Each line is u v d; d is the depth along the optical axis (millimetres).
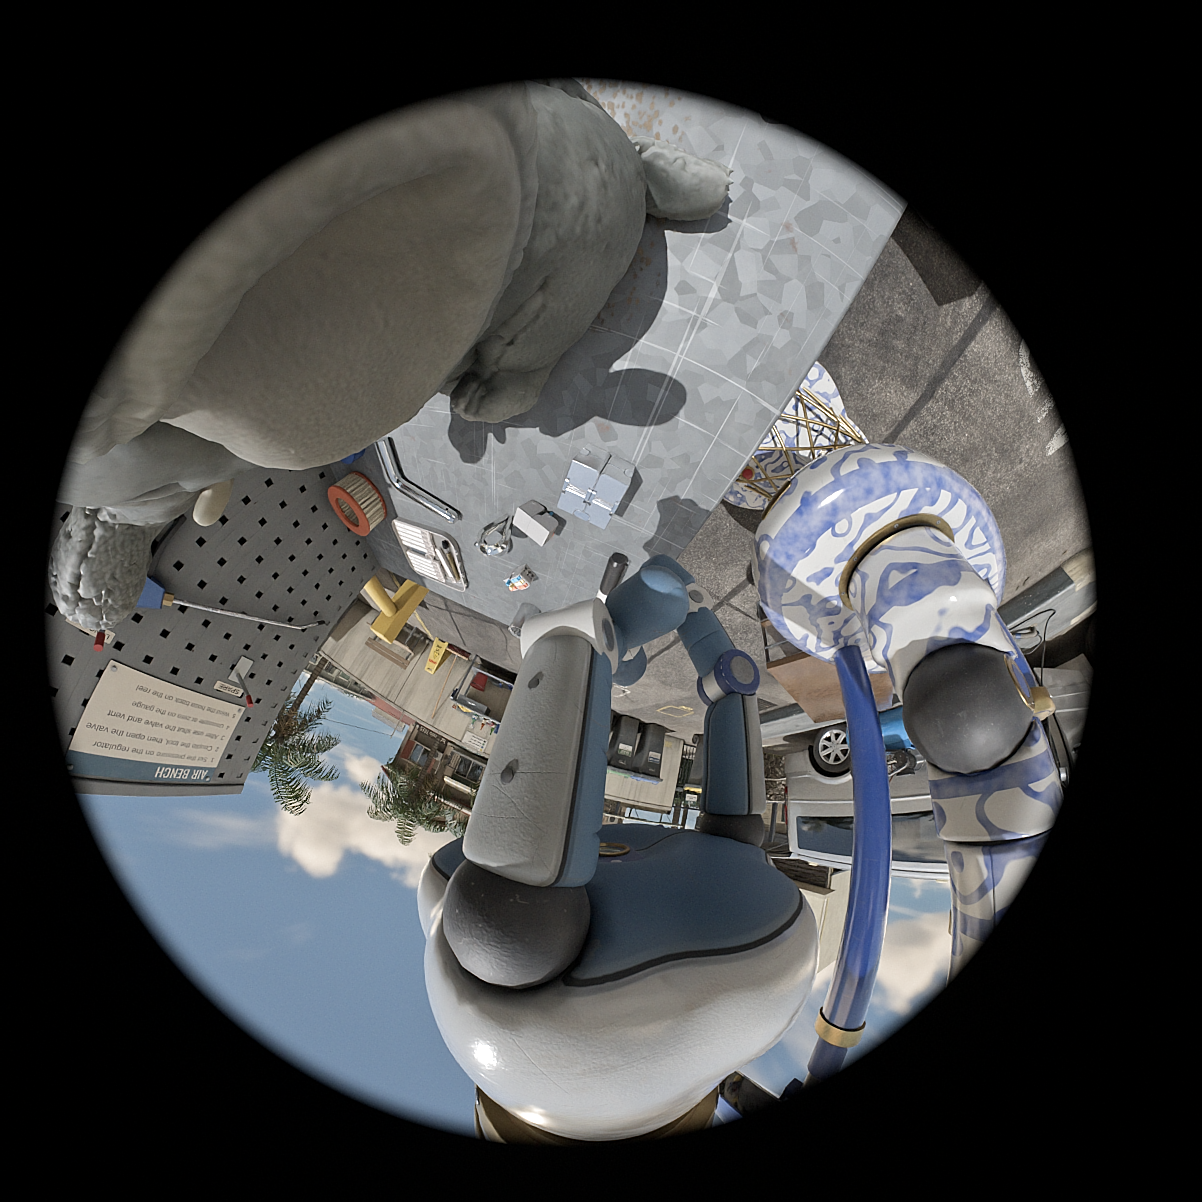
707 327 71
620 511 194
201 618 106
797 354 60
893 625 114
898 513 104
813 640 274
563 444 160
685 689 2406
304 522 230
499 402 103
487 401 101
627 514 194
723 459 129
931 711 63
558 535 238
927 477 70
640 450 147
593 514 161
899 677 109
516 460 182
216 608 121
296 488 196
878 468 101
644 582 62
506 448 174
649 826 58
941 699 57
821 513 157
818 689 916
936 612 73
